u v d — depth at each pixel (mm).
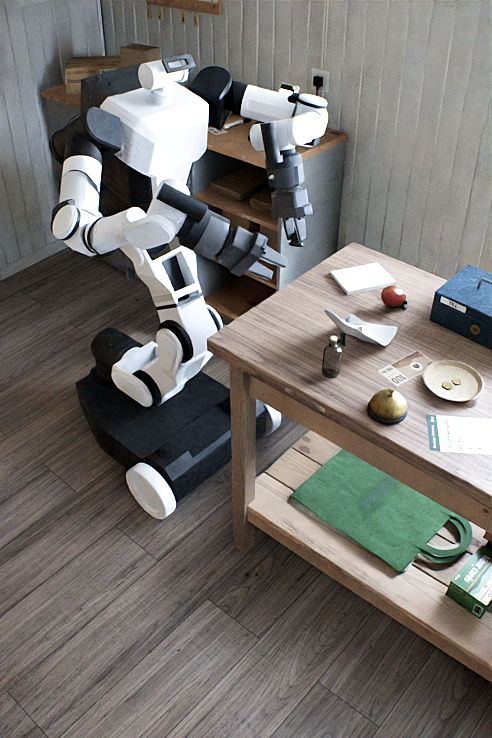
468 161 2292
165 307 1995
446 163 2355
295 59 2553
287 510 1966
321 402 1443
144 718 1701
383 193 2605
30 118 3102
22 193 3262
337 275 1815
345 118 2544
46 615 1935
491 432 1370
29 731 1659
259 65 2691
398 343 1603
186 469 2170
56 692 1748
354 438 1508
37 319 3110
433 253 2589
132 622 1928
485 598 1651
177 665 1824
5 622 1910
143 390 2268
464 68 2127
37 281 3367
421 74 2241
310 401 1466
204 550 2136
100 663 1822
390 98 2371
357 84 2431
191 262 1986
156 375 2238
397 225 2638
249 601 1992
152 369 2237
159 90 1604
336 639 1892
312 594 2011
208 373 2819
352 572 1798
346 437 1525
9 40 2838
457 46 2103
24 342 2973
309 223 2630
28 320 3104
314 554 1867
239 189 2672
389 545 1843
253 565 2093
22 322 3092
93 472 2386
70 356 2898
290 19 2473
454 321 1622
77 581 2032
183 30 2851
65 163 1498
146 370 2270
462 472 1286
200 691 1765
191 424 2314
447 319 1635
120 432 2310
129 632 1902
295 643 1882
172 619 1939
